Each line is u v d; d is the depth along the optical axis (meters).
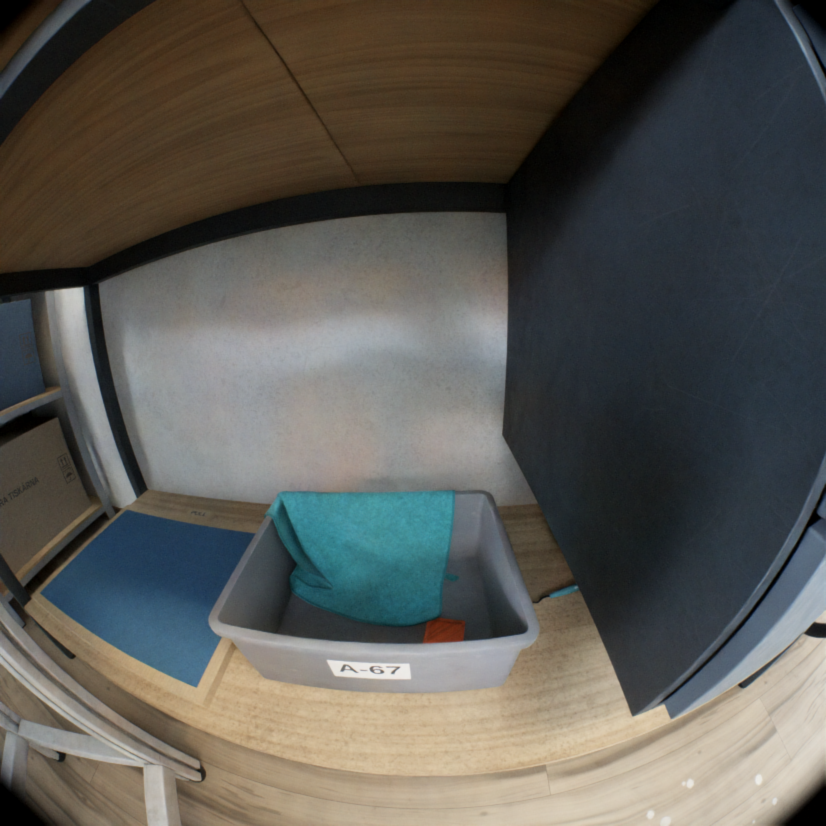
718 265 0.096
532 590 0.452
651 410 0.163
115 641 0.268
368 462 0.702
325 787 0.247
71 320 0.598
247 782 0.224
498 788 0.242
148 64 0.083
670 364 0.143
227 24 0.080
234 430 0.690
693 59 0.051
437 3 0.092
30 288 0.324
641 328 0.168
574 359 0.273
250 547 0.373
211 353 0.628
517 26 0.107
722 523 0.098
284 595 0.433
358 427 0.675
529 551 0.540
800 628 0.075
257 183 0.374
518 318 0.447
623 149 0.141
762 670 0.208
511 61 0.149
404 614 0.422
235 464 0.722
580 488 0.261
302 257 0.559
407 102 0.220
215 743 0.278
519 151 0.320
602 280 0.209
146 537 0.516
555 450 0.325
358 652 0.241
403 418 0.664
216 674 0.279
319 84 0.177
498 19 0.103
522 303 0.422
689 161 0.091
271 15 0.085
